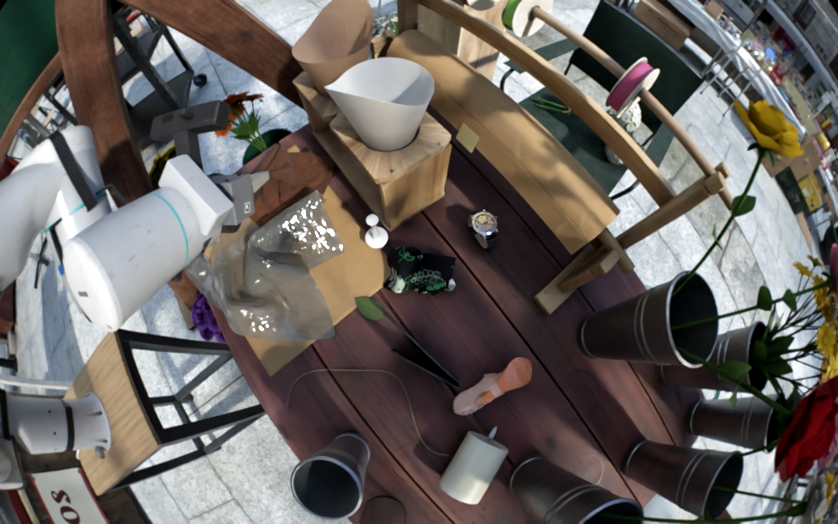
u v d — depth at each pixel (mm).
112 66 223
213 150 1453
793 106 1044
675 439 436
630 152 324
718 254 1339
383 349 494
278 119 1501
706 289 276
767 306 182
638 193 1420
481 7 326
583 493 255
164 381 1102
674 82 705
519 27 293
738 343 274
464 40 1036
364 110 289
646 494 404
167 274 237
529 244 547
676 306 338
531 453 446
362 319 506
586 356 492
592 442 448
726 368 175
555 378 482
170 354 1142
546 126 1026
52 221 141
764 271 1321
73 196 158
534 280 529
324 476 363
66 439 242
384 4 1877
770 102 1272
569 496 263
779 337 225
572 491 270
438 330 504
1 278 73
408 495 425
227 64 1692
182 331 1176
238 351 484
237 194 348
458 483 374
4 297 892
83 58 161
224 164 1422
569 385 478
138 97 1679
